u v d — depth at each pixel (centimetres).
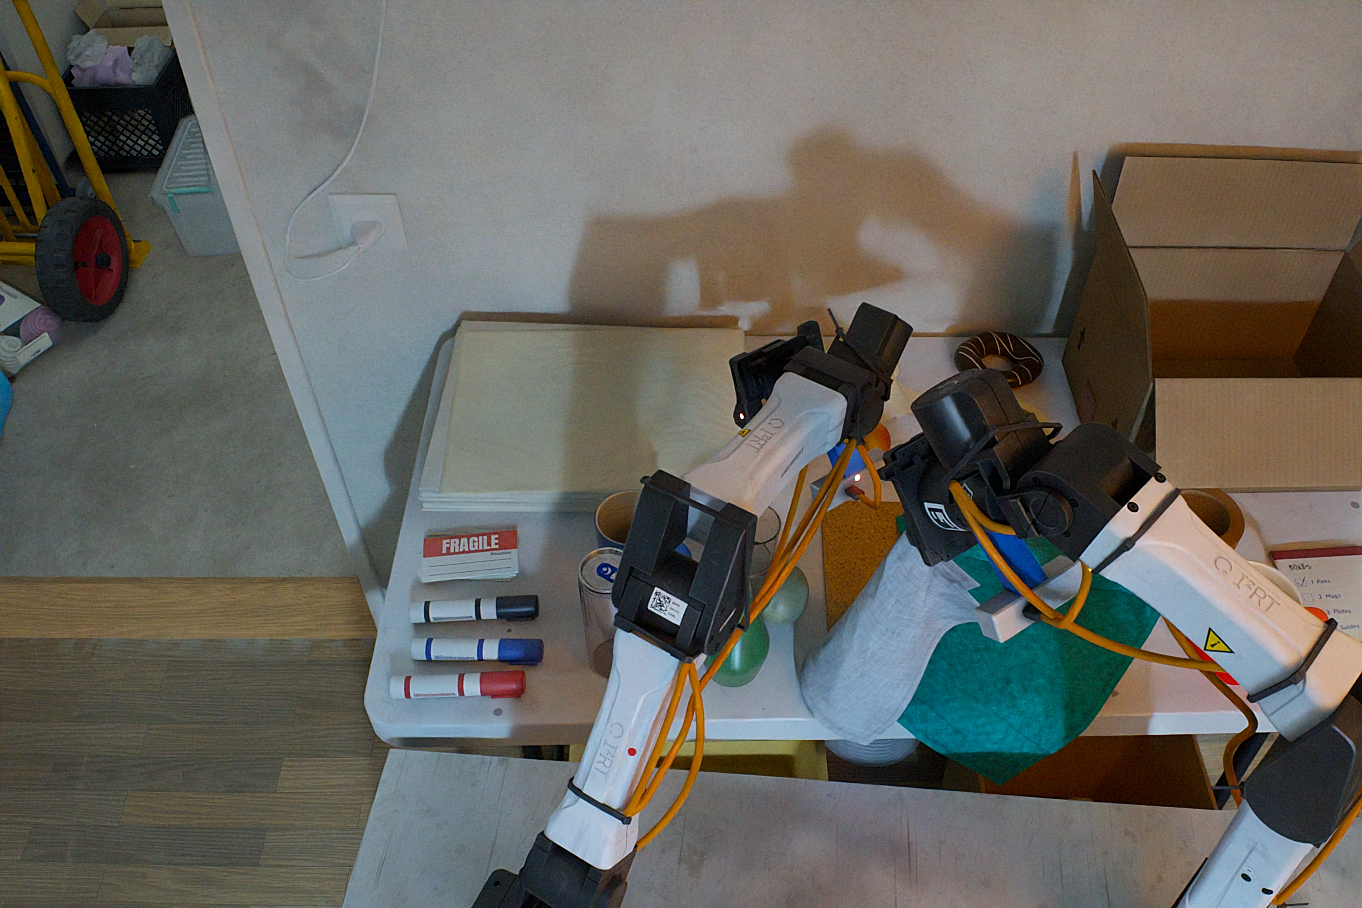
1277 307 154.2
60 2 288.2
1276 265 148.8
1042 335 165.0
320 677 205.1
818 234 149.9
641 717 90.8
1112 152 142.9
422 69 130.3
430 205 143.9
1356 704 70.2
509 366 147.7
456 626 125.5
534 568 131.2
